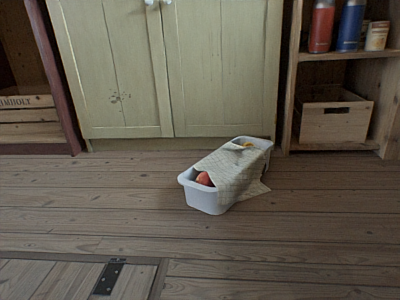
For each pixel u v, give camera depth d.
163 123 1.321
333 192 0.990
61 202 1.033
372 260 0.702
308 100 1.568
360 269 0.678
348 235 0.788
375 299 0.604
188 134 1.335
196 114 1.291
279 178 1.102
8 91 1.654
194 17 1.105
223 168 1.009
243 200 0.978
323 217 0.867
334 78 1.596
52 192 1.104
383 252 0.723
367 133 1.329
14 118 1.454
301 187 1.032
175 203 0.986
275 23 1.078
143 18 1.127
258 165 1.043
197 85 1.228
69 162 1.360
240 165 1.005
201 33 1.129
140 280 0.687
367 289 0.627
